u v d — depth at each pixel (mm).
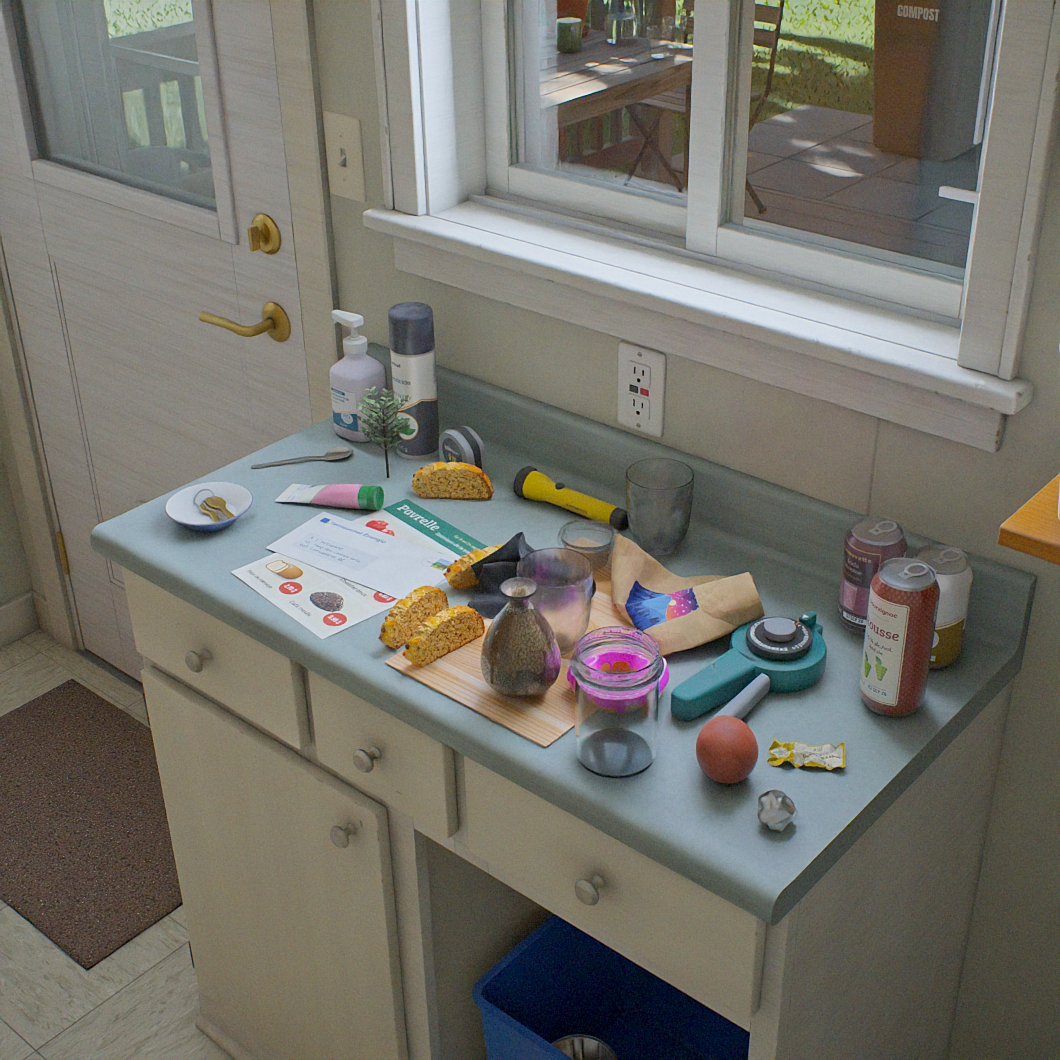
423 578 1733
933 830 1580
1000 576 1570
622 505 1879
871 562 1563
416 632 1571
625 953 1519
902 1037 1741
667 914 1416
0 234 2728
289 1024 2084
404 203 1953
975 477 1564
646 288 1710
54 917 2505
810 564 1733
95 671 3128
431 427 1983
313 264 2128
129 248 2460
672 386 1792
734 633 1577
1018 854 1724
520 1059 1854
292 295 2219
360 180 2007
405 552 1785
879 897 1512
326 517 1863
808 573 1730
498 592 1697
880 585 1433
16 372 2865
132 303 2528
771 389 1695
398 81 1872
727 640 1617
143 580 1851
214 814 1979
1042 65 1332
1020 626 1577
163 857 2627
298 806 1816
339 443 2044
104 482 2843
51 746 2904
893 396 1574
